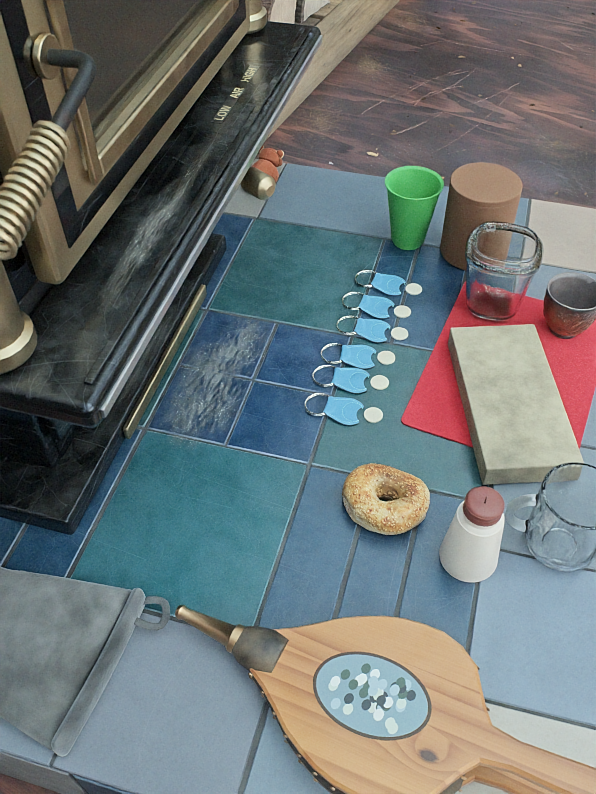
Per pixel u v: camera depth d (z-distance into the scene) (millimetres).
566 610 779
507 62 1831
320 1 1766
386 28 1961
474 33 1938
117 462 910
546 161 1545
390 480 850
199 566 818
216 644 761
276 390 981
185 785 675
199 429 941
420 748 643
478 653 751
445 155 1563
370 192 1264
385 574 809
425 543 833
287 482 888
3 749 696
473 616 779
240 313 1076
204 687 733
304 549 830
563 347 1021
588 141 1594
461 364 959
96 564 821
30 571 816
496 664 743
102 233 665
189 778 679
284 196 1260
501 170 1085
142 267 634
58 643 729
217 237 1142
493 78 1778
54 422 813
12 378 554
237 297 1098
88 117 554
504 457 864
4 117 476
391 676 690
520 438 882
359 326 1045
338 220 1215
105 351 566
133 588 802
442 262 1144
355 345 1026
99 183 603
